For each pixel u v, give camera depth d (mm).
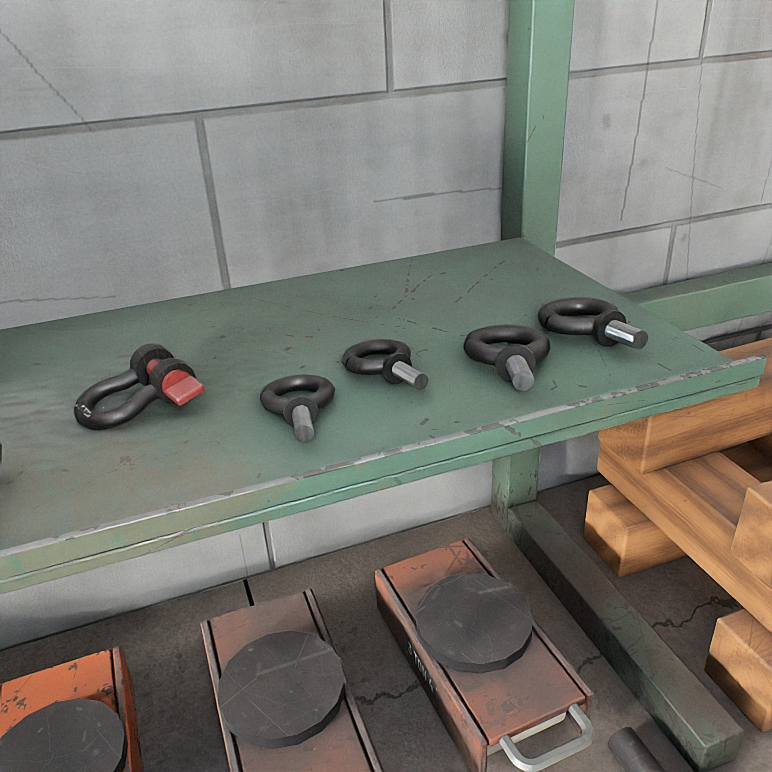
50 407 550
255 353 612
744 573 800
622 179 927
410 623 822
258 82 719
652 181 945
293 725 702
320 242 820
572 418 494
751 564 737
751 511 721
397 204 832
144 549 418
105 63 665
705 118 929
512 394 537
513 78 781
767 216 1046
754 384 546
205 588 992
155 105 695
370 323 653
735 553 756
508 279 727
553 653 781
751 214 1033
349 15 720
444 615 811
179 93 698
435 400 535
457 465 476
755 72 924
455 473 1060
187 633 932
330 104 754
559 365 572
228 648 803
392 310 675
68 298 749
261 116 735
